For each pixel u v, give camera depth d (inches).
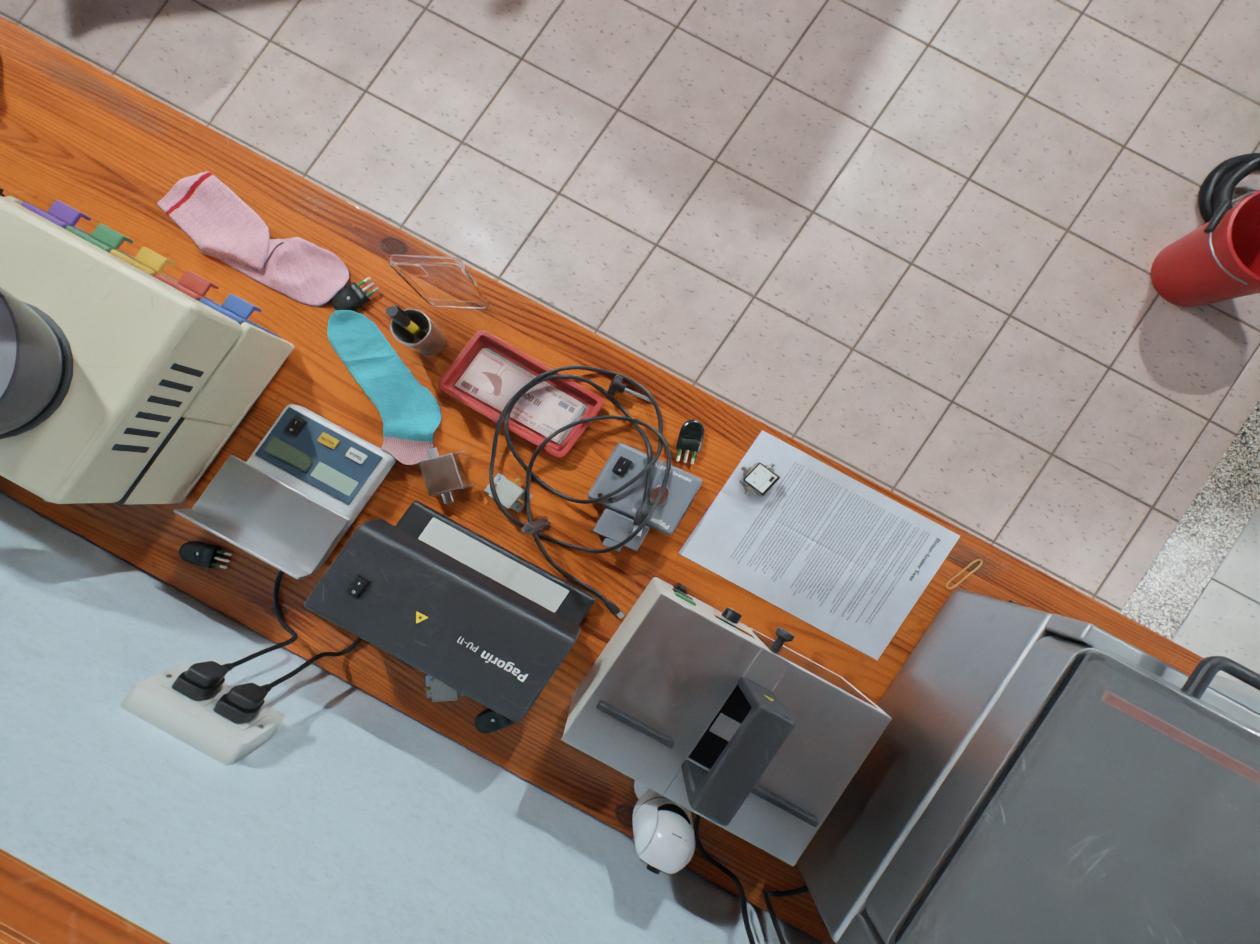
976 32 64.72
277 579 30.57
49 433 23.94
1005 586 31.20
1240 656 62.30
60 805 17.12
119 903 15.45
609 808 30.76
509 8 64.75
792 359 63.38
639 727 24.63
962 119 64.36
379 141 64.19
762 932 29.00
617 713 24.66
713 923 27.67
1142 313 63.61
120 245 28.64
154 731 21.50
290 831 20.38
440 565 25.92
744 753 21.65
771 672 25.18
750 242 63.84
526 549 31.24
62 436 23.93
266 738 23.76
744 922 26.20
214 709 22.53
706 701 25.14
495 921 21.21
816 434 63.09
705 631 25.24
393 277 31.76
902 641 31.09
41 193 31.90
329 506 29.74
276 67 64.47
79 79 32.13
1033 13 64.80
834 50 64.62
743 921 29.06
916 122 64.34
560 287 63.63
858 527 31.27
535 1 64.78
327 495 29.76
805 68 64.54
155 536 31.24
